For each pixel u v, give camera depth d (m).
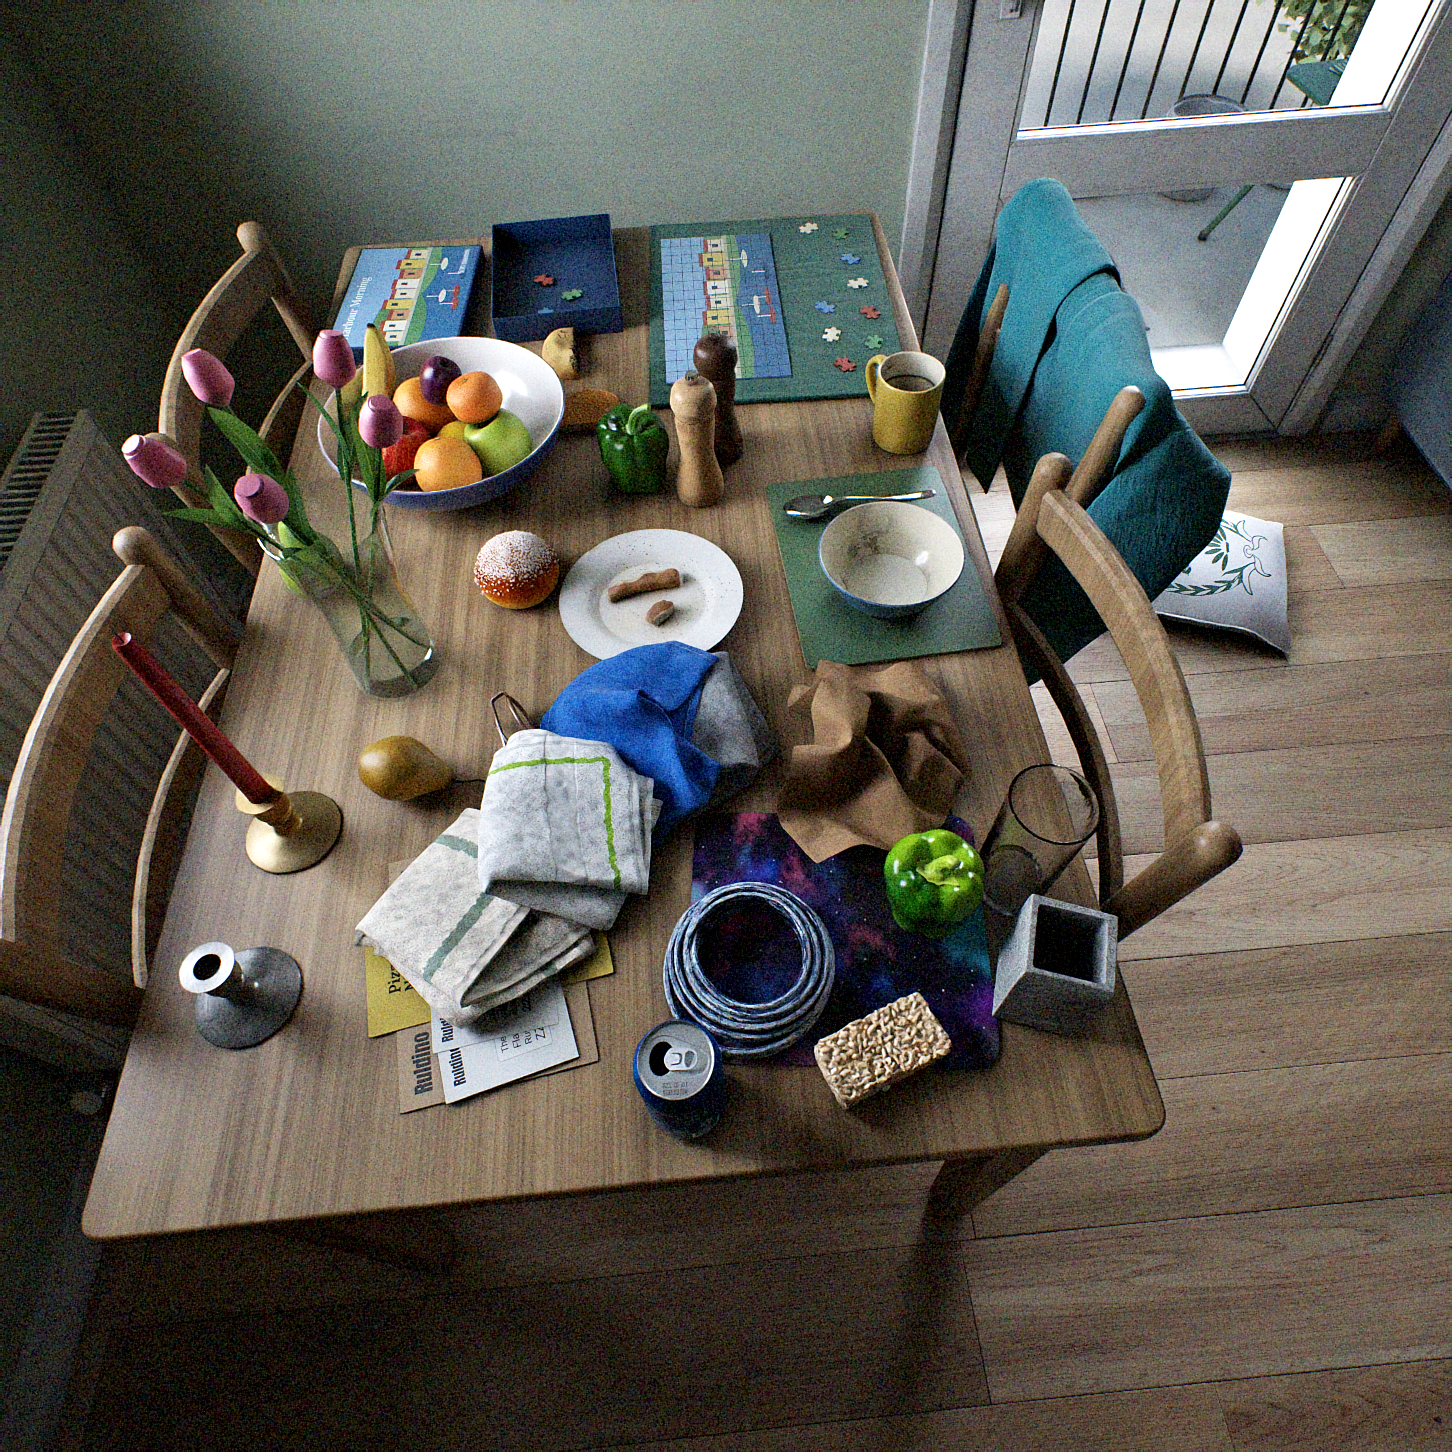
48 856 0.823
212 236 1.718
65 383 1.487
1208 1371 1.270
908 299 1.921
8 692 1.169
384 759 0.884
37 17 1.435
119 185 1.635
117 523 1.422
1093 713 1.869
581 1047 0.789
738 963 0.825
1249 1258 1.342
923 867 0.780
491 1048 0.788
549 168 1.671
